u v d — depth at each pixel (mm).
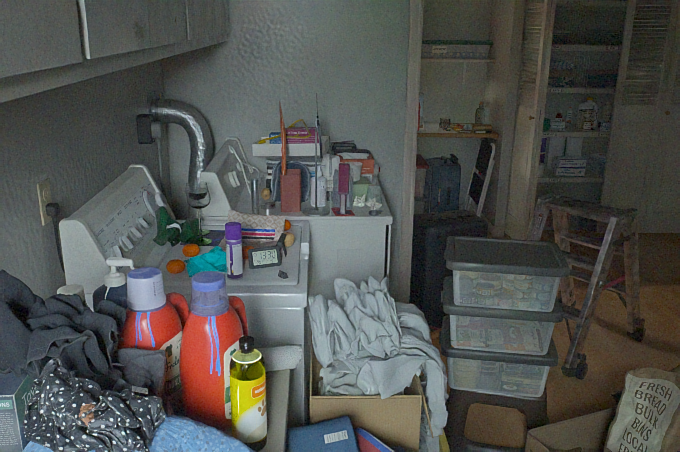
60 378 872
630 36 4719
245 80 3069
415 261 3458
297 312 1812
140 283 1151
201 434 970
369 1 2980
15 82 890
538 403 2436
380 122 3152
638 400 1767
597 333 3557
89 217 1782
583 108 5292
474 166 5482
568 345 3423
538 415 2445
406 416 1554
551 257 2367
